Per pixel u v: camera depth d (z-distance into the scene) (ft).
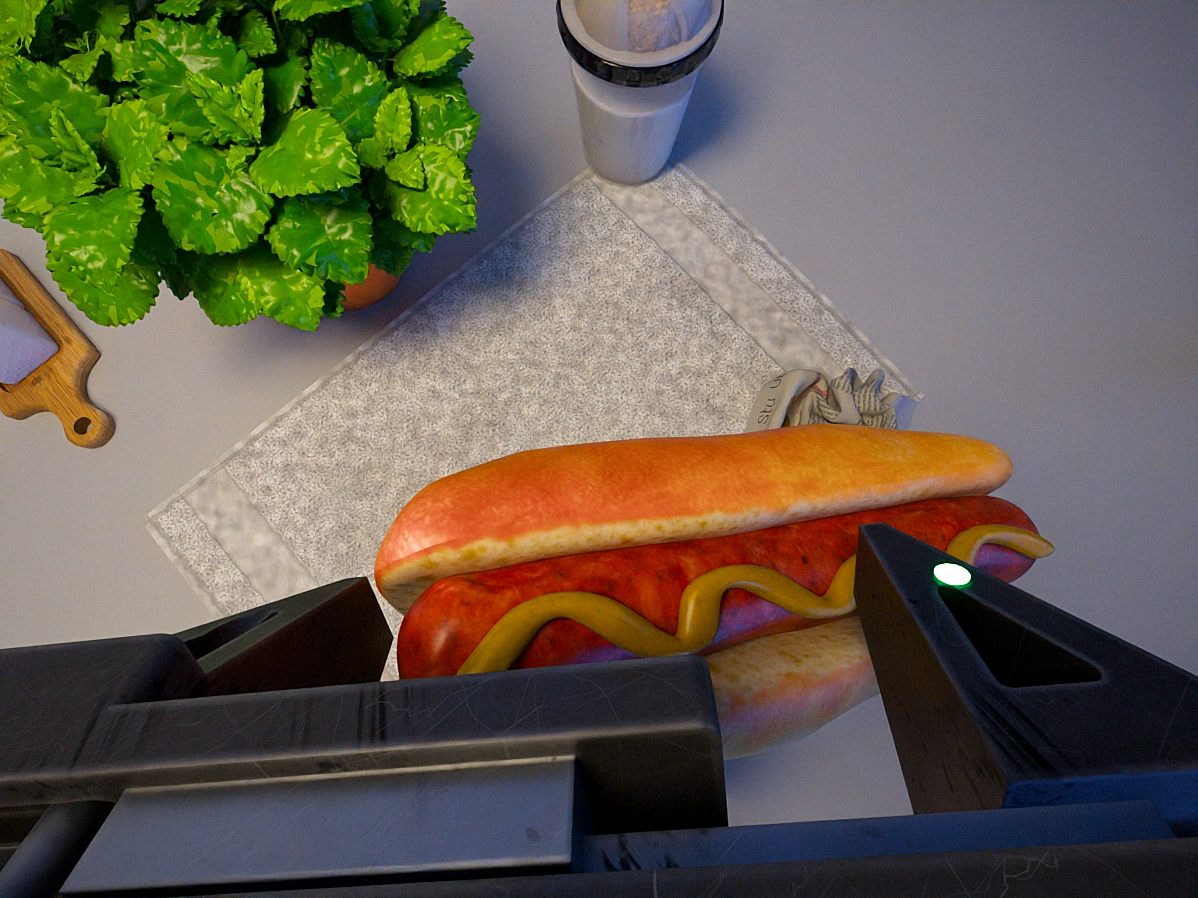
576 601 0.318
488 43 1.729
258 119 0.902
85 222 0.945
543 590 0.332
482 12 1.751
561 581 0.339
